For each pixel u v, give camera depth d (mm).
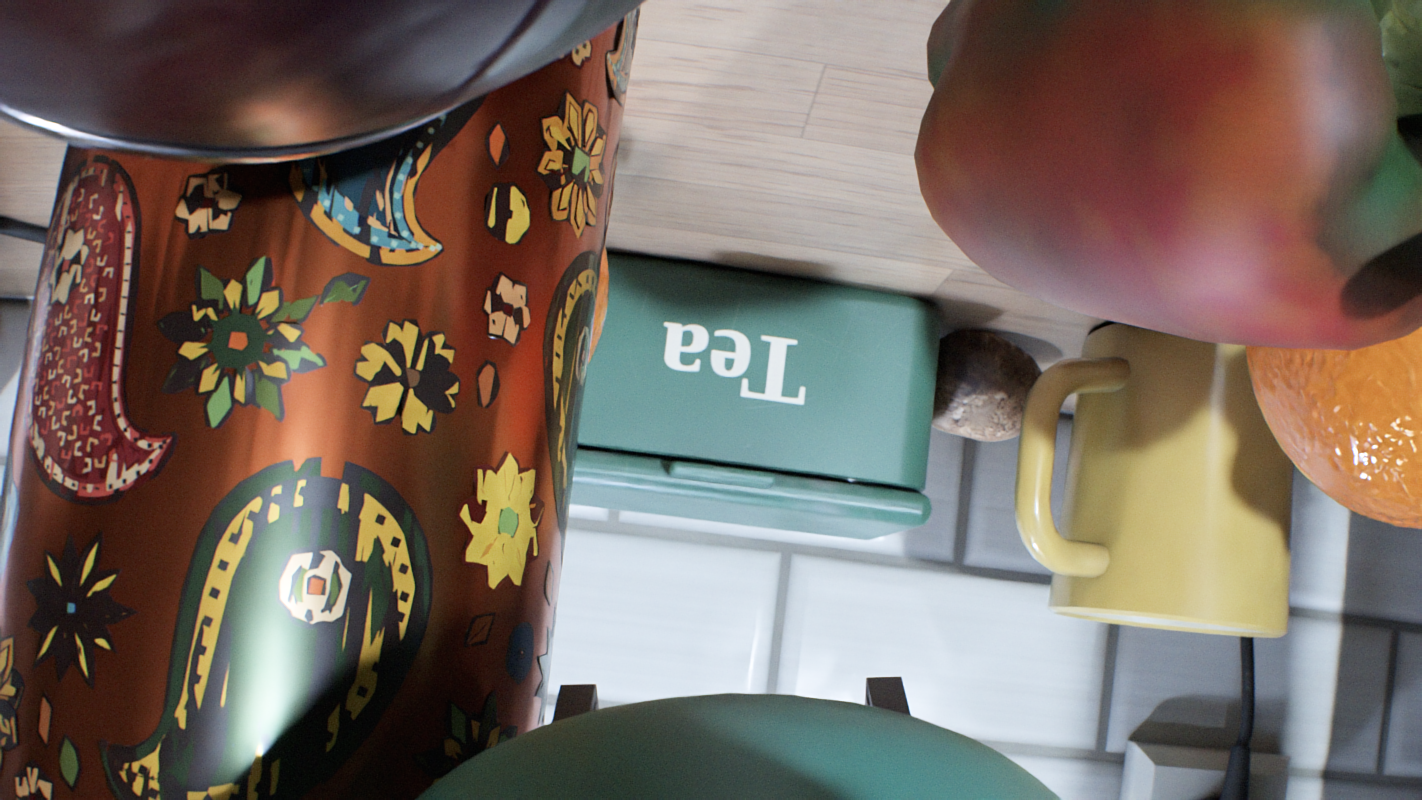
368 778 133
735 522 469
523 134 142
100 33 62
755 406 398
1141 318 152
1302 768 578
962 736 117
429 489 136
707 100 269
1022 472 373
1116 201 134
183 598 125
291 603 128
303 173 127
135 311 126
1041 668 564
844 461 401
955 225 167
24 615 129
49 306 132
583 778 102
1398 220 120
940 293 403
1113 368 389
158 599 125
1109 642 569
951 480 562
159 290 125
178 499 125
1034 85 138
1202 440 381
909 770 104
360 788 133
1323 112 112
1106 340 404
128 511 125
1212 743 572
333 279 129
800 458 399
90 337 127
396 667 135
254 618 126
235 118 76
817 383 400
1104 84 129
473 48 75
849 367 402
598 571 546
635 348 393
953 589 561
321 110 77
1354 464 226
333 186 128
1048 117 138
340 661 131
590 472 390
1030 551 380
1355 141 113
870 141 283
